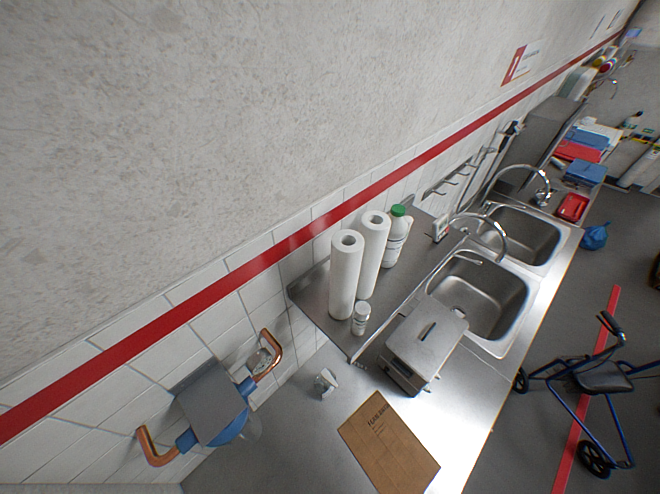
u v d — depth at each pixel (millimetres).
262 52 309
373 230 478
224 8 261
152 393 492
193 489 817
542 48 1091
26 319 285
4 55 186
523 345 1149
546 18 931
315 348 1076
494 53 777
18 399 318
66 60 207
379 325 611
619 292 2415
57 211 254
